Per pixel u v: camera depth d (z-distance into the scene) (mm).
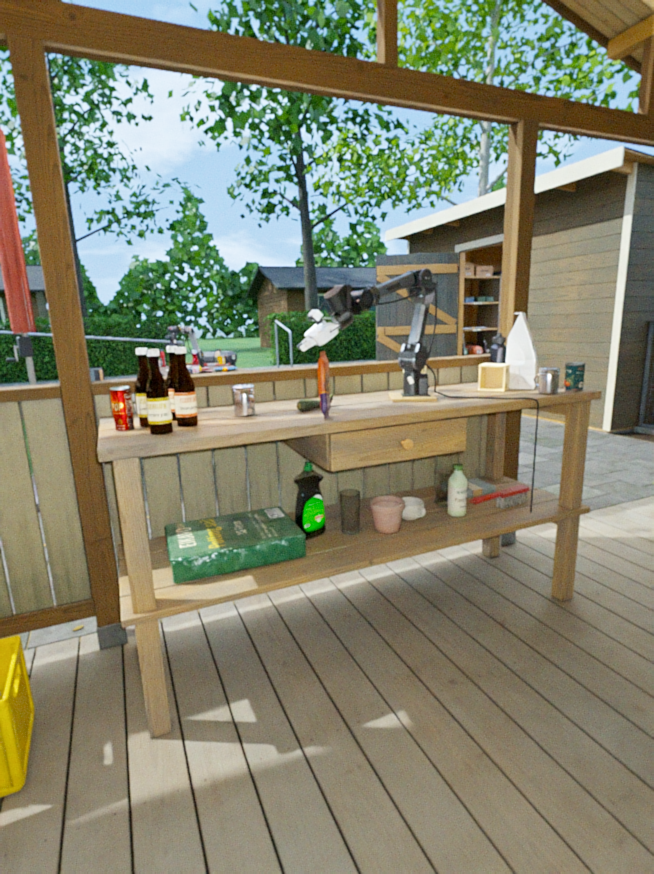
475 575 2228
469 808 1169
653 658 1655
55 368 9085
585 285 4831
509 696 1510
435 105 1910
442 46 7071
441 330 6627
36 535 1669
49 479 1651
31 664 1733
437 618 1917
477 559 2375
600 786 1212
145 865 1067
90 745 1382
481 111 1991
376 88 1804
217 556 1469
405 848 1084
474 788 1218
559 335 5179
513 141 2128
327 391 1441
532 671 1612
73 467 1642
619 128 2290
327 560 1564
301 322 10690
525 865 1043
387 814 1160
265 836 1120
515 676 1593
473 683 1571
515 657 1681
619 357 4639
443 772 1264
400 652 1727
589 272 4775
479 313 8097
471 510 1934
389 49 1799
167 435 1306
